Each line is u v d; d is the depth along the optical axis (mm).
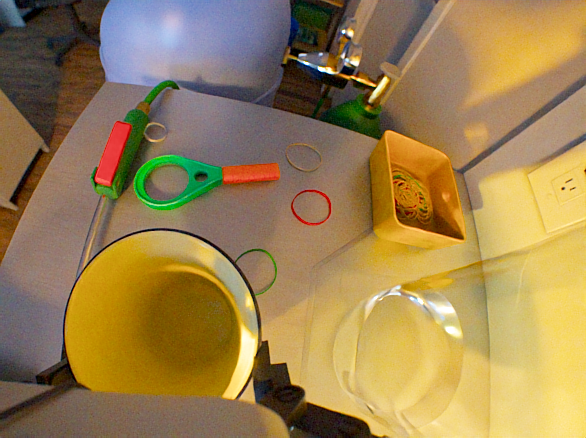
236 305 115
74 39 1297
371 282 245
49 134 1100
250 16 330
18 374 135
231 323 182
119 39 300
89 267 89
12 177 836
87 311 90
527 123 246
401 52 759
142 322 150
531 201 232
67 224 193
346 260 248
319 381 198
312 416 61
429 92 481
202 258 113
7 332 143
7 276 159
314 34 1810
